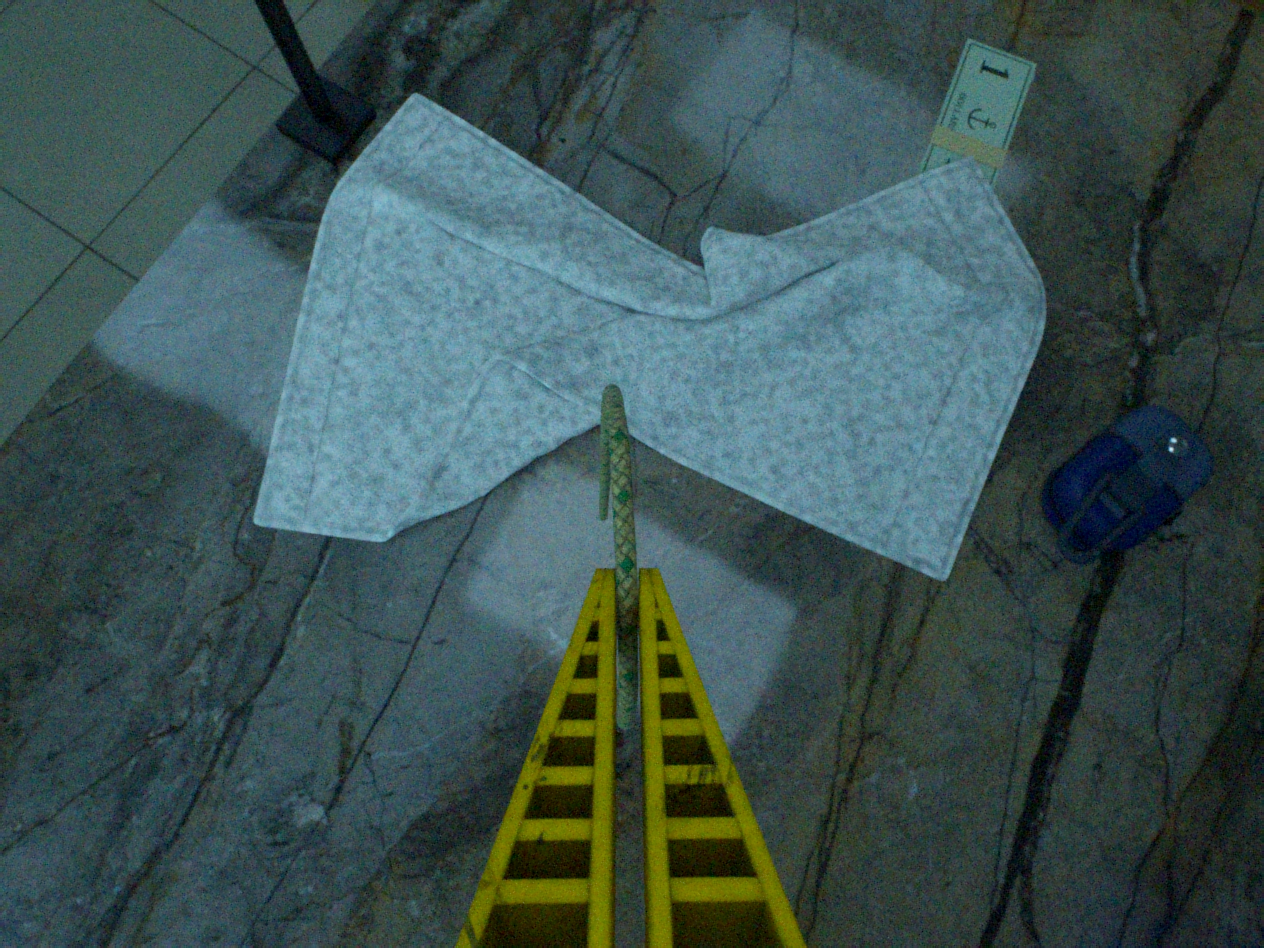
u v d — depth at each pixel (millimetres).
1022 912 580
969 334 669
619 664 165
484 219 664
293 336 650
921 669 613
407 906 564
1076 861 588
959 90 722
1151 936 580
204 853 566
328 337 647
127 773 575
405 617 606
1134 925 581
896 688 610
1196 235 702
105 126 1487
